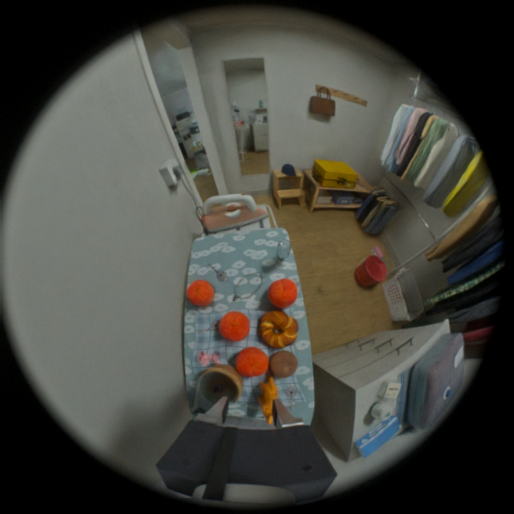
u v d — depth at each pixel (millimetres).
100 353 117
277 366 264
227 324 302
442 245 337
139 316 254
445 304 286
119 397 100
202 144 2321
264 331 325
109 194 184
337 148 1231
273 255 465
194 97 638
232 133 1139
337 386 366
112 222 202
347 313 1060
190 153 3220
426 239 675
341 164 1235
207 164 2664
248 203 486
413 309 783
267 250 476
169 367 295
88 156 102
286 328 319
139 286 277
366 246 1380
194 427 51
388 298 1025
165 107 1977
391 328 862
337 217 1644
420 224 730
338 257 1358
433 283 585
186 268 552
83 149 84
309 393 239
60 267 82
